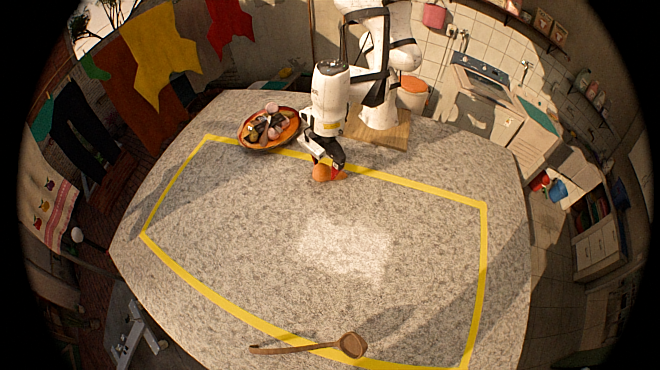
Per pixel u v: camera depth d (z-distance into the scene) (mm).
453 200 626
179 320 414
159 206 638
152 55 740
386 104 688
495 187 650
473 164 713
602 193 812
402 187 658
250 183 682
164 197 662
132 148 2296
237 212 621
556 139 927
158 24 623
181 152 802
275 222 601
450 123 1325
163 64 882
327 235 577
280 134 785
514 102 993
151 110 1199
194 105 2576
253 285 498
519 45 855
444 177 678
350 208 622
